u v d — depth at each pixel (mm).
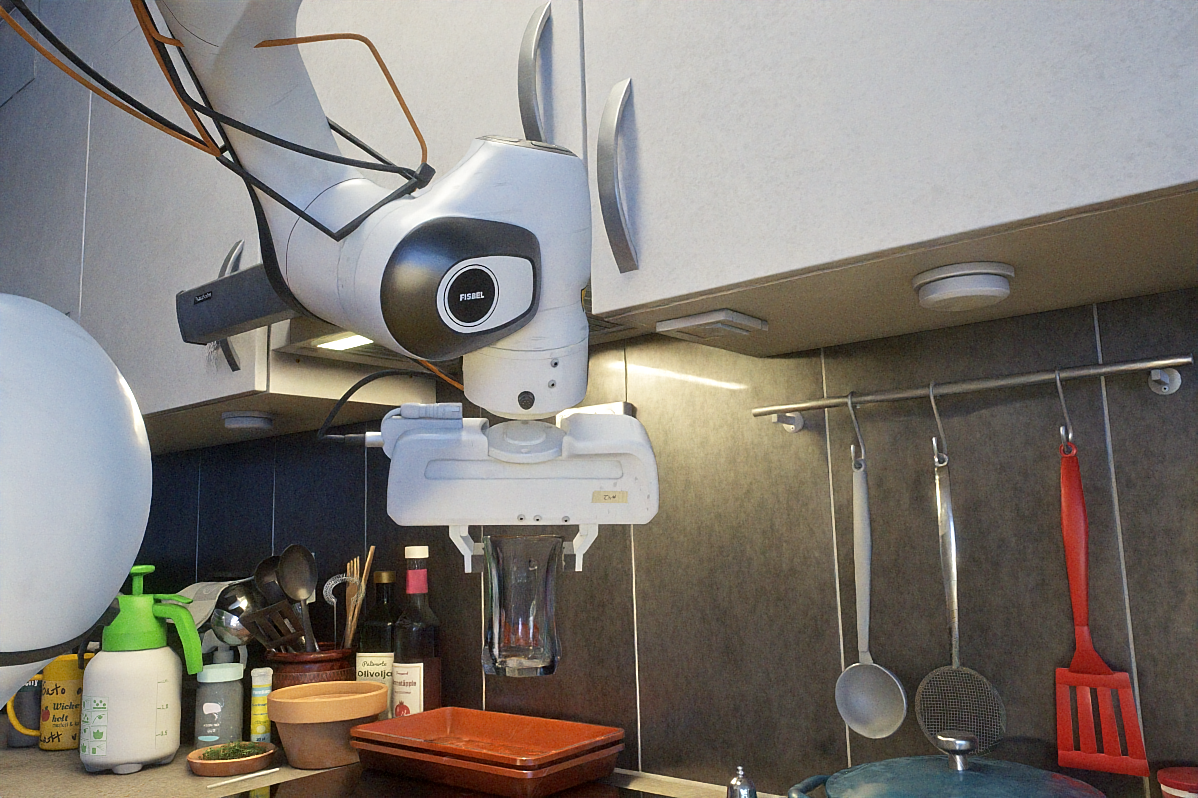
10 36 2146
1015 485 986
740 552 1190
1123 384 930
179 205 1538
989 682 935
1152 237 733
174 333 1508
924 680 976
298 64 555
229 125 535
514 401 629
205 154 1497
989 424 1009
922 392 1007
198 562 2053
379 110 1205
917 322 1017
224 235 1434
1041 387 979
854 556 1038
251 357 1350
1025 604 969
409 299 527
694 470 1246
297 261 585
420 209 542
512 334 611
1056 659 946
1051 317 979
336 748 1346
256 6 447
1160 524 899
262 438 1933
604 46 964
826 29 800
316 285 576
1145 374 918
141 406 1559
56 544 216
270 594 1537
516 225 571
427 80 1147
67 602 225
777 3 834
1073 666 890
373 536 1669
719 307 920
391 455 679
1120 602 914
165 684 1395
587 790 1169
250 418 1532
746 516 1189
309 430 1828
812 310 945
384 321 536
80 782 1313
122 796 1232
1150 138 634
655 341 1307
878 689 1032
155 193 1599
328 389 1429
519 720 1368
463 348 561
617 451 668
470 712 1432
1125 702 865
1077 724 928
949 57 729
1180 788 793
